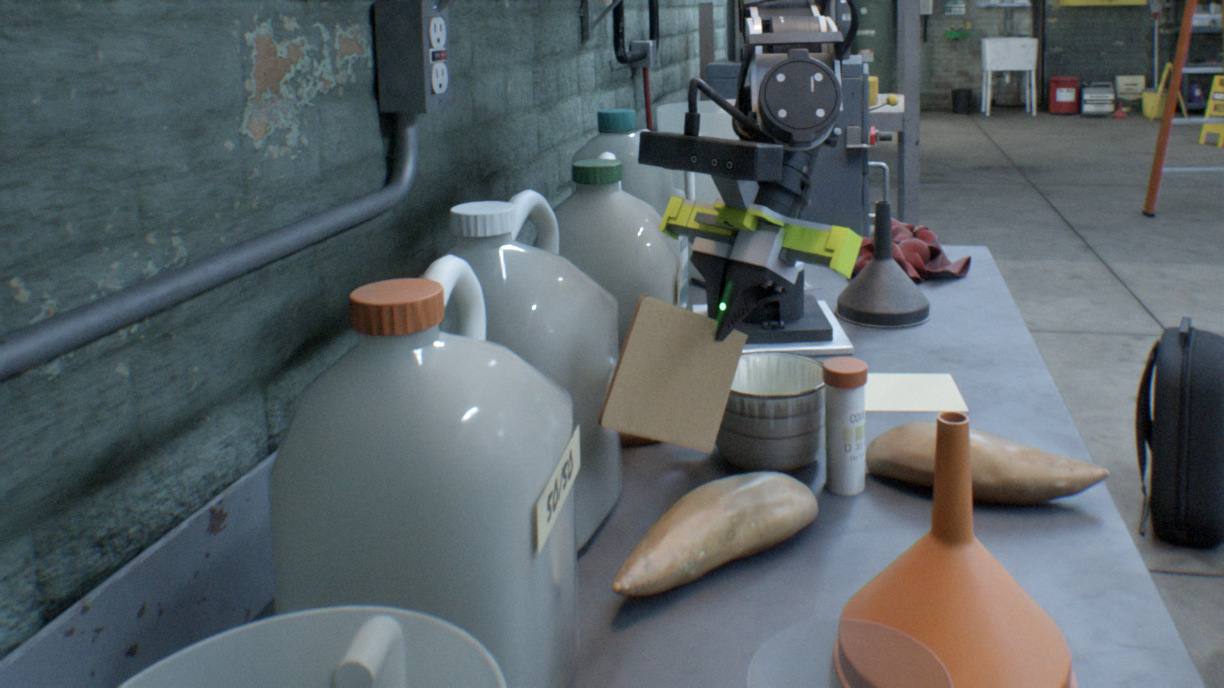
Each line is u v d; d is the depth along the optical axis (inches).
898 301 49.38
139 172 24.40
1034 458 31.30
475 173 45.20
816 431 33.62
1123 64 439.40
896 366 43.81
